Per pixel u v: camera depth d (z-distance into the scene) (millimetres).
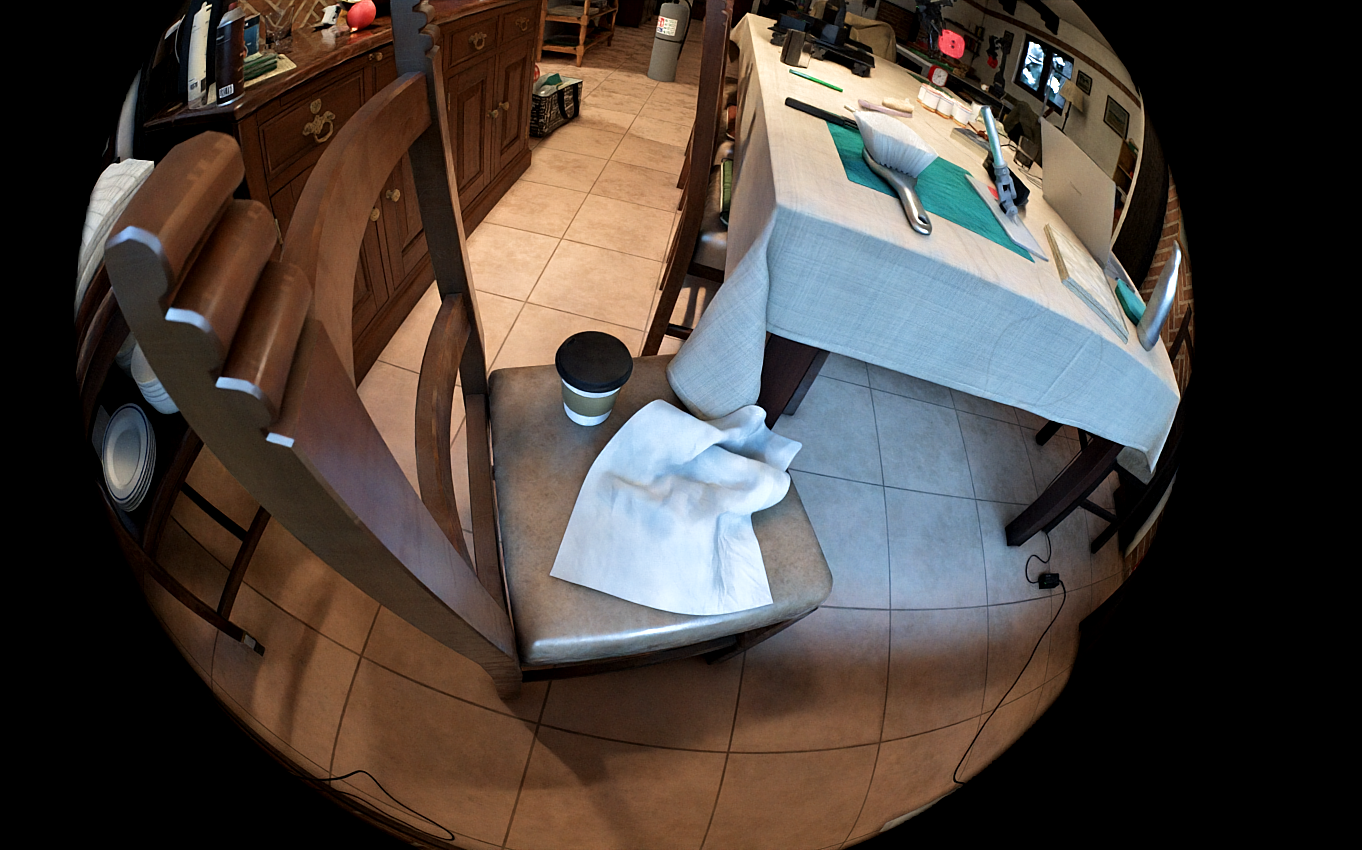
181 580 601
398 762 533
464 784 539
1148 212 1134
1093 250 750
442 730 622
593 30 3877
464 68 1245
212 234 89
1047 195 925
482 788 542
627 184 2092
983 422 1401
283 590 726
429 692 676
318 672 624
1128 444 607
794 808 545
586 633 447
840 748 660
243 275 92
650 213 1942
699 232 1056
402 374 1200
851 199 554
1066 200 828
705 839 491
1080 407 579
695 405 656
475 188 1623
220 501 807
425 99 384
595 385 558
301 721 512
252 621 639
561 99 2291
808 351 714
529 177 2018
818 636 869
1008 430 1390
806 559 539
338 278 213
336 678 631
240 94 510
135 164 325
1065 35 3041
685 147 2505
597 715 710
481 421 647
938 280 514
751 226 668
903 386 1465
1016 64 4547
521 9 1452
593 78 3236
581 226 1800
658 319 1180
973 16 5323
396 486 189
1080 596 863
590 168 2154
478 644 293
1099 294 553
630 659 654
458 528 397
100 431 377
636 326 1467
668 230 1872
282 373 104
